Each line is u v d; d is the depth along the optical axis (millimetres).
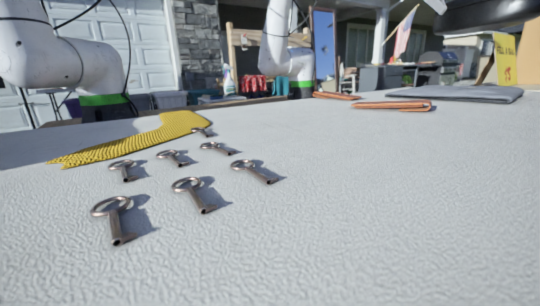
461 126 370
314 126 410
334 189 190
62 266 122
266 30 970
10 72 489
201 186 205
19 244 140
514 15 358
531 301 95
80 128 473
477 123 385
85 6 3957
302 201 174
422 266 113
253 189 196
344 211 160
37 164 276
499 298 96
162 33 4611
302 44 2520
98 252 131
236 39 2146
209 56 4831
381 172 218
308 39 2544
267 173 226
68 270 120
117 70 707
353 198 176
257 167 241
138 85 4612
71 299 104
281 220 153
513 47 1036
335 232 140
